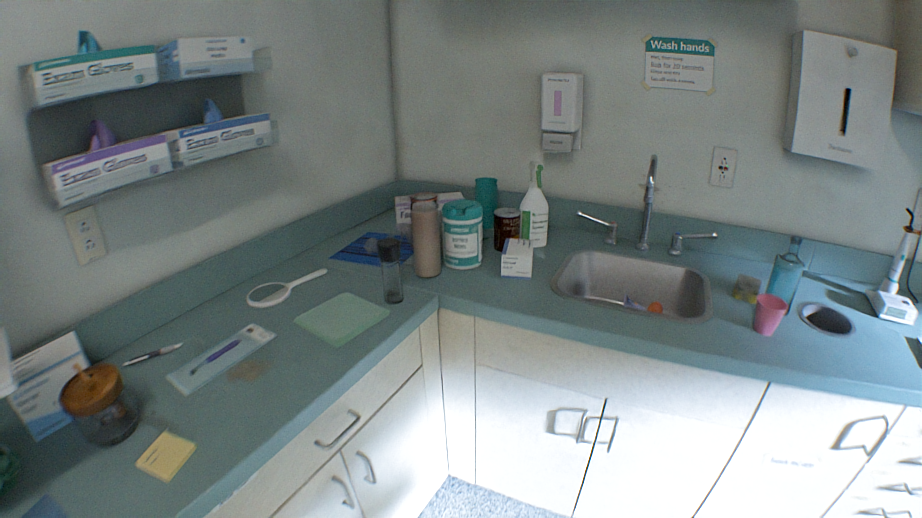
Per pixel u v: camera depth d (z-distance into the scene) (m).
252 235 1.046
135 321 0.745
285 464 0.605
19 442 0.420
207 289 0.919
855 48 0.652
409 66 1.402
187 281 0.863
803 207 0.961
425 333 0.978
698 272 1.011
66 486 0.380
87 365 0.529
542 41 1.159
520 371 0.962
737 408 0.725
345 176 1.342
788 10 0.786
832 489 0.654
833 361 0.621
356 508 0.816
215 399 0.610
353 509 0.805
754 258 1.072
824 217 0.935
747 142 0.987
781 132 0.926
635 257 1.111
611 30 1.052
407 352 0.917
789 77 0.858
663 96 1.058
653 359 0.784
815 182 0.919
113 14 0.571
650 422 0.842
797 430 0.667
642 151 1.150
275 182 1.086
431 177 1.540
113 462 0.447
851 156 0.767
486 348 0.985
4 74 0.409
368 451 0.831
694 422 0.787
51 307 0.574
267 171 1.053
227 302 0.920
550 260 1.116
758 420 0.708
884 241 0.847
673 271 1.055
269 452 0.544
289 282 0.997
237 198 0.981
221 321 0.840
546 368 0.922
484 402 1.063
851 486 0.625
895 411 0.533
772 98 0.905
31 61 0.450
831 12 0.722
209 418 0.567
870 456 0.588
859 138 0.739
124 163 0.592
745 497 0.783
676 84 1.025
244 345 0.759
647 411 0.835
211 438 0.529
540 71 1.201
